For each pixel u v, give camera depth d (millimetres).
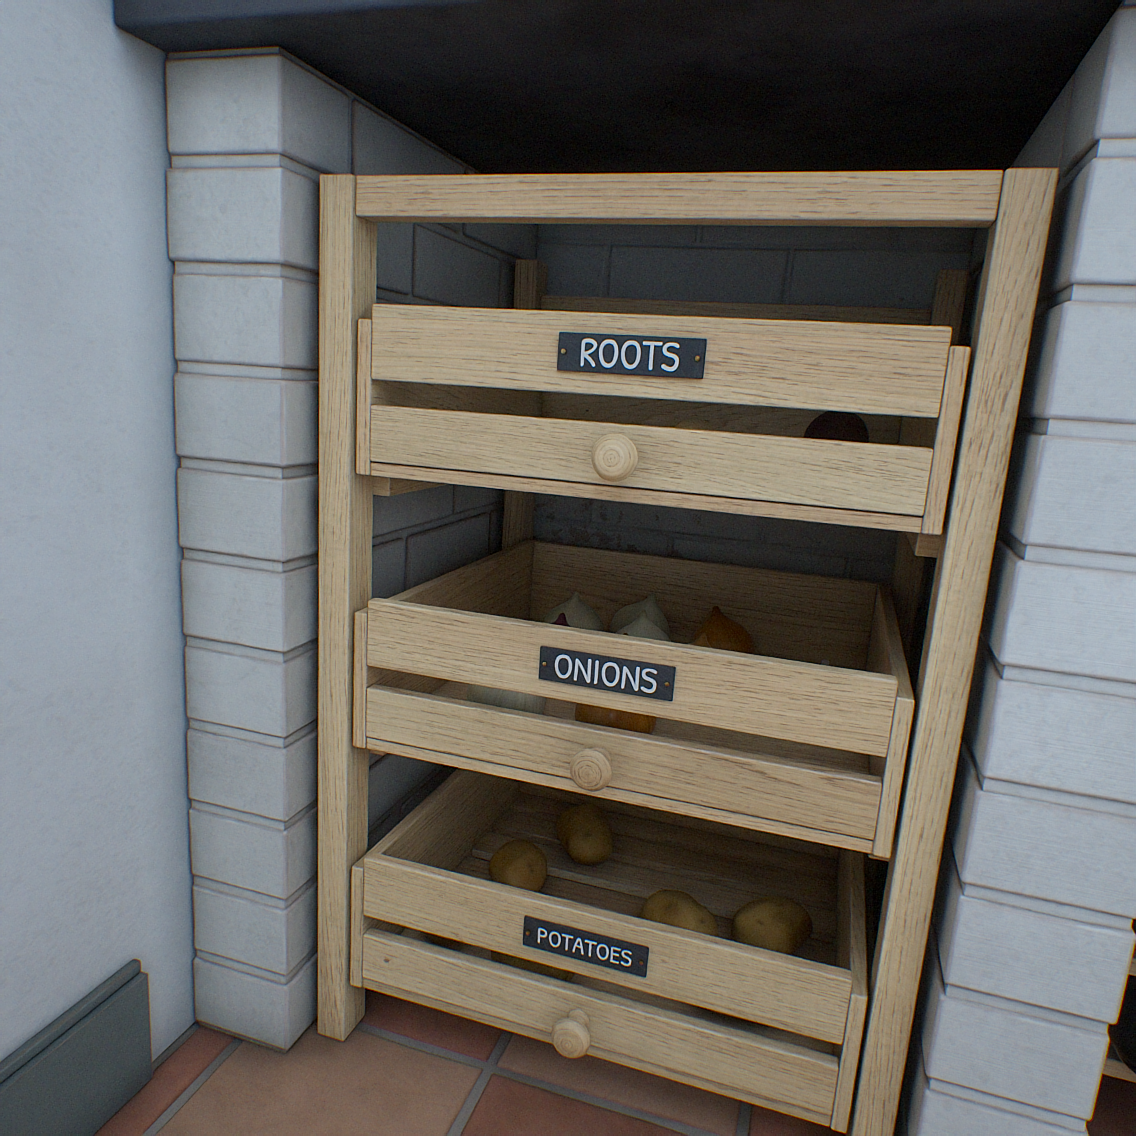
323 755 769
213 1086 765
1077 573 525
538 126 780
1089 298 500
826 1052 755
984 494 565
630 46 584
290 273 670
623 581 1091
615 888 994
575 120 755
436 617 713
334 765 767
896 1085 659
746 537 1136
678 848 1076
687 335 609
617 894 970
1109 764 539
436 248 885
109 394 648
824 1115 689
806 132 746
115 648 685
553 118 754
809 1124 767
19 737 611
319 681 756
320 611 742
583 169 924
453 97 715
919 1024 683
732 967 688
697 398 615
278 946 782
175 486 725
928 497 580
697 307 1022
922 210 549
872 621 1007
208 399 695
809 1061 683
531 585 1133
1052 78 591
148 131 652
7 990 628
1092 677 536
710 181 585
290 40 614
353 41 608
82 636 653
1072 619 531
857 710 620
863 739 623
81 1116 693
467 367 664
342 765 765
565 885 980
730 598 1053
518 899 738
